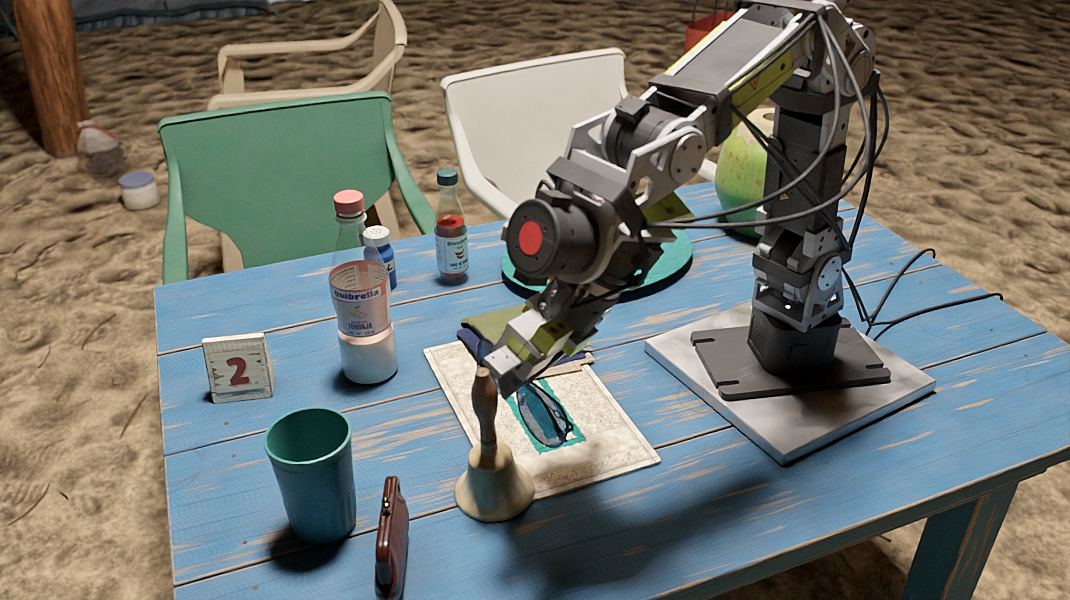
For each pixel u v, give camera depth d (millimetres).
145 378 2291
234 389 1021
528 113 1963
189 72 4474
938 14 5414
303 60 4607
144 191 3098
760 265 968
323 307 1197
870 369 1029
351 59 4620
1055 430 975
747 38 755
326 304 1203
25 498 1920
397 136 3704
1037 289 2650
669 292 1227
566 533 854
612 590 795
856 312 1182
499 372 733
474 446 877
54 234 2976
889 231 1379
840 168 879
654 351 1087
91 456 2037
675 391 1040
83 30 5146
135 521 1870
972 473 919
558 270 690
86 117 3494
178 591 794
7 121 3909
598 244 699
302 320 1170
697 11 5432
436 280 1255
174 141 1670
